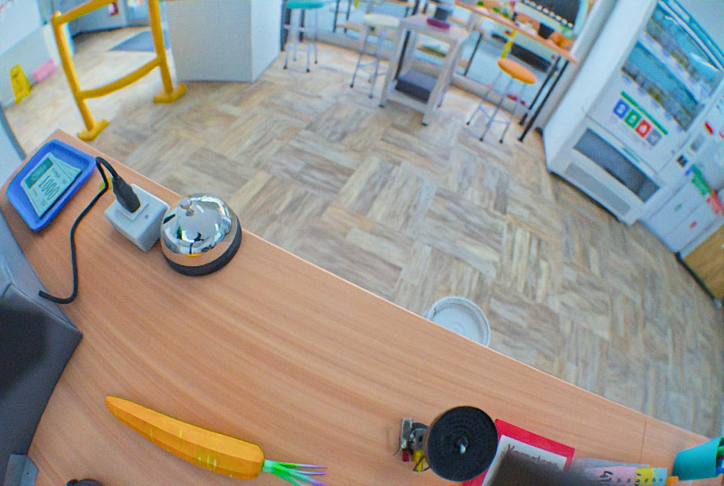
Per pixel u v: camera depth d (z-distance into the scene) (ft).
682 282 5.990
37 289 0.563
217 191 4.685
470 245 4.929
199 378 0.701
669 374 4.147
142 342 0.710
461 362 0.844
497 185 5.933
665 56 2.672
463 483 0.639
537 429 0.750
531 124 6.680
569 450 0.663
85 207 0.892
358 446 0.683
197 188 4.657
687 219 5.472
